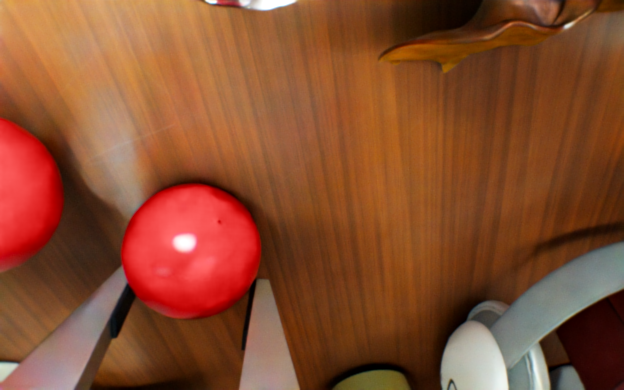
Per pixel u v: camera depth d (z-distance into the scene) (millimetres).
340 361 345
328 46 194
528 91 221
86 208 227
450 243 280
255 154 222
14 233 170
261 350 199
